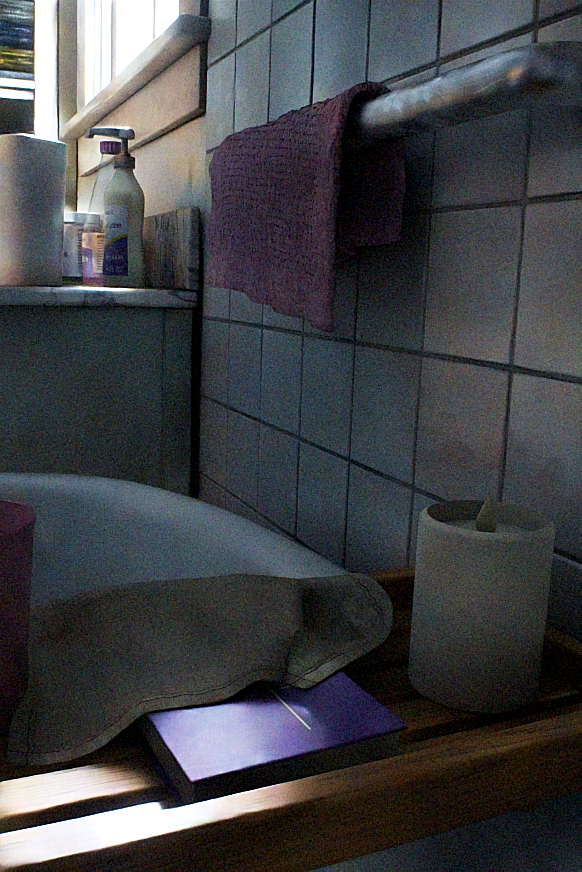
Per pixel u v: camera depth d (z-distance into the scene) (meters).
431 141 0.615
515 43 0.523
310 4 0.784
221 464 1.076
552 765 0.376
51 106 1.908
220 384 1.065
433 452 0.630
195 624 0.457
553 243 0.502
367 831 0.338
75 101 1.928
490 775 0.361
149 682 0.407
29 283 1.058
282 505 0.899
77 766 0.387
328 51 0.756
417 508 0.655
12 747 0.381
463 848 0.487
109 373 1.102
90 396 1.098
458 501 0.485
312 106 0.634
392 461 0.687
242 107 0.955
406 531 0.672
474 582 0.424
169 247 1.171
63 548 0.959
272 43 0.870
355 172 0.644
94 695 0.420
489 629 0.427
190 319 1.129
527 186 0.521
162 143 1.296
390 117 0.534
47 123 1.911
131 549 0.920
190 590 0.490
